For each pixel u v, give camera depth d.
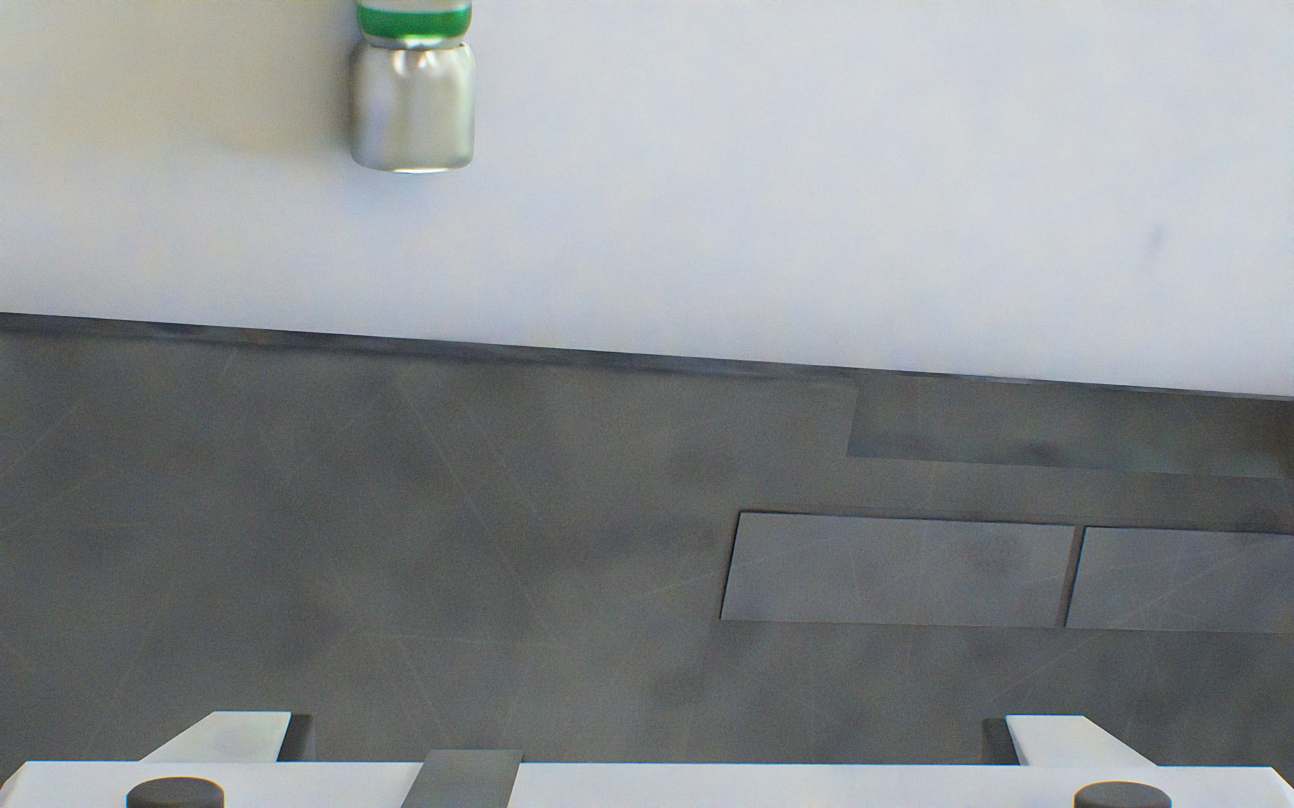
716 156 0.424
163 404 0.385
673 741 0.428
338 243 0.403
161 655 0.392
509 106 0.409
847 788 0.237
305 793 0.235
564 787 0.236
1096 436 0.452
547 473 0.410
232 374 0.388
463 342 0.409
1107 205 0.453
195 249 0.395
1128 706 0.461
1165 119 0.454
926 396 0.439
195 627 0.393
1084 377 0.458
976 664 0.447
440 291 0.411
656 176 0.420
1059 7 0.442
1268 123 0.462
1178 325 0.464
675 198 0.423
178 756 0.288
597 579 0.417
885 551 0.436
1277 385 0.474
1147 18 0.449
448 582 0.407
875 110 0.433
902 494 0.434
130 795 0.229
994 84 0.440
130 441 0.384
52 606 0.384
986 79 0.439
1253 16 0.457
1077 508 0.448
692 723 0.429
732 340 0.431
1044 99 0.444
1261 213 0.465
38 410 0.378
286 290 0.401
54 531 0.382
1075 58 0.445
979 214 0.444
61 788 0.236
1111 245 0.455
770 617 0.430
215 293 0.397
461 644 0.410
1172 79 0.453
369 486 0.399
